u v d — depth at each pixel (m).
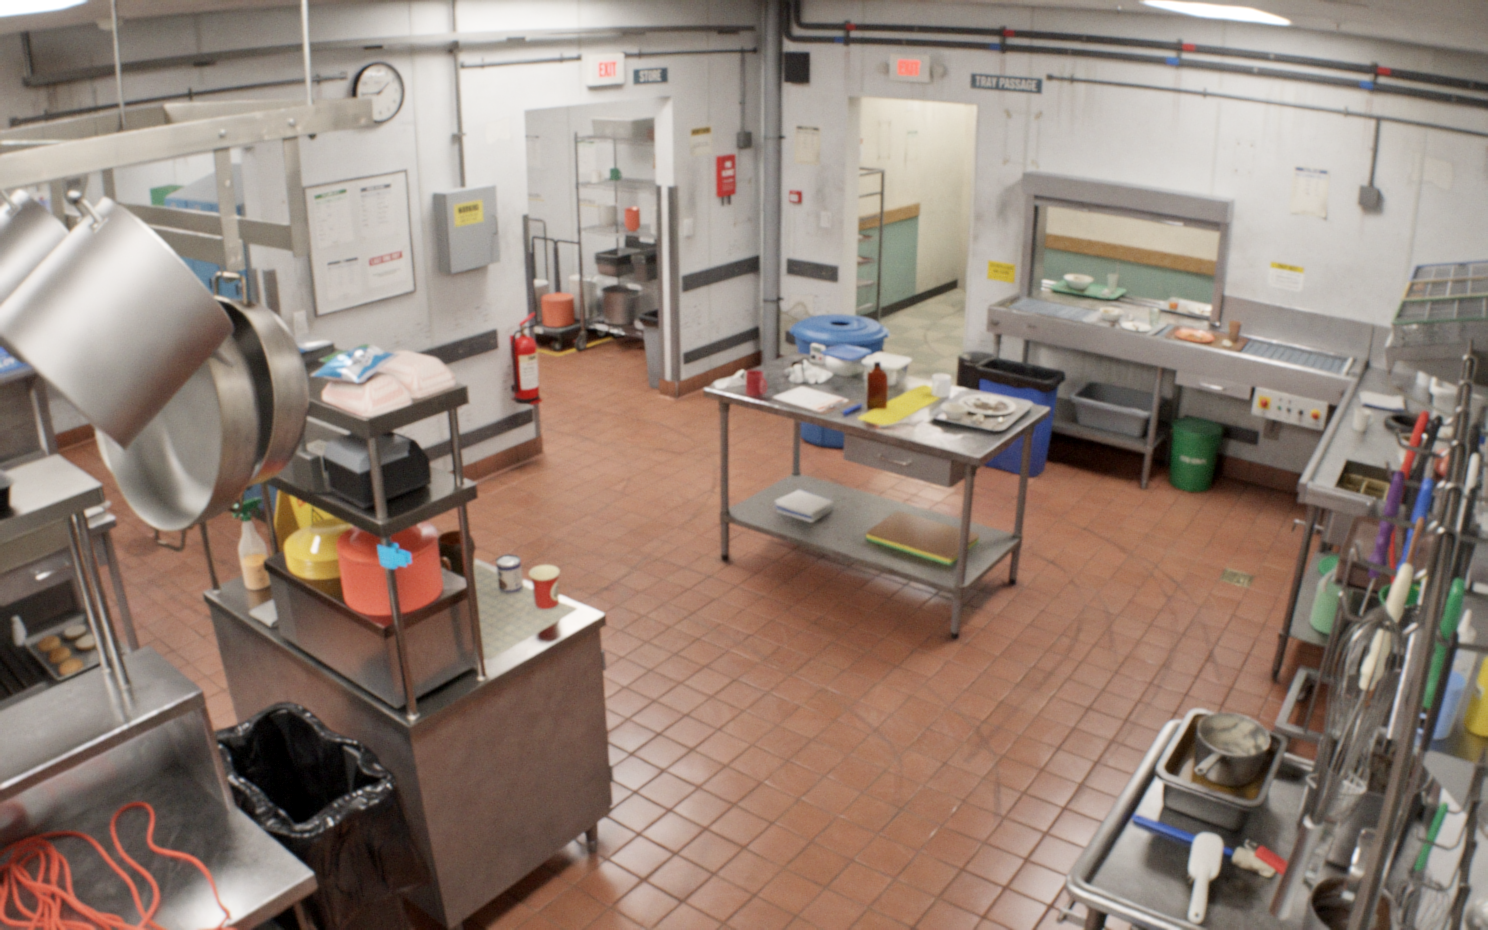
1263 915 2.057
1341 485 4.329
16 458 4.112
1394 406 5.067
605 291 8.880
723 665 4.642
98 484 2.051
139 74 4.207
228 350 1.989
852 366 5.517
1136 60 6.026
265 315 2.104
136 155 1.535
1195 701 4.316
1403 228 5.442
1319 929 1.886
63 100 3.958
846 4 7.129
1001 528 5.873
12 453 4.138
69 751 1.983
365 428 2.409
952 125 10.228
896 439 4.622
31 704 2.122
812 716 4.295
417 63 5.389
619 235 8.345
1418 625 0.824
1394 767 0.575
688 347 7.783
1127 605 5.075
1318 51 5.423
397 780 2.868
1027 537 5.769
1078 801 3.765
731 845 3.596
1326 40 5.374
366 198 5.348
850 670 4.602
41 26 3.484
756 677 4.556
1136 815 2.378
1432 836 1.505
